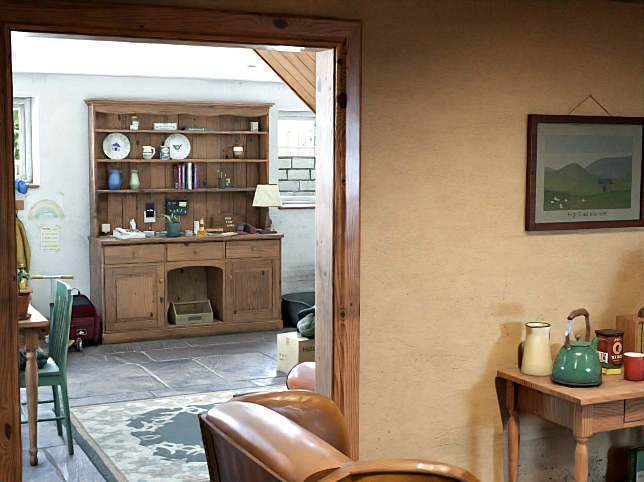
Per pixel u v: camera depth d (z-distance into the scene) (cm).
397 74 359.0
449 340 379.1
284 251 918.9
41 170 815.3
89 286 841.2
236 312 852.4
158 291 819.0
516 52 381.3
